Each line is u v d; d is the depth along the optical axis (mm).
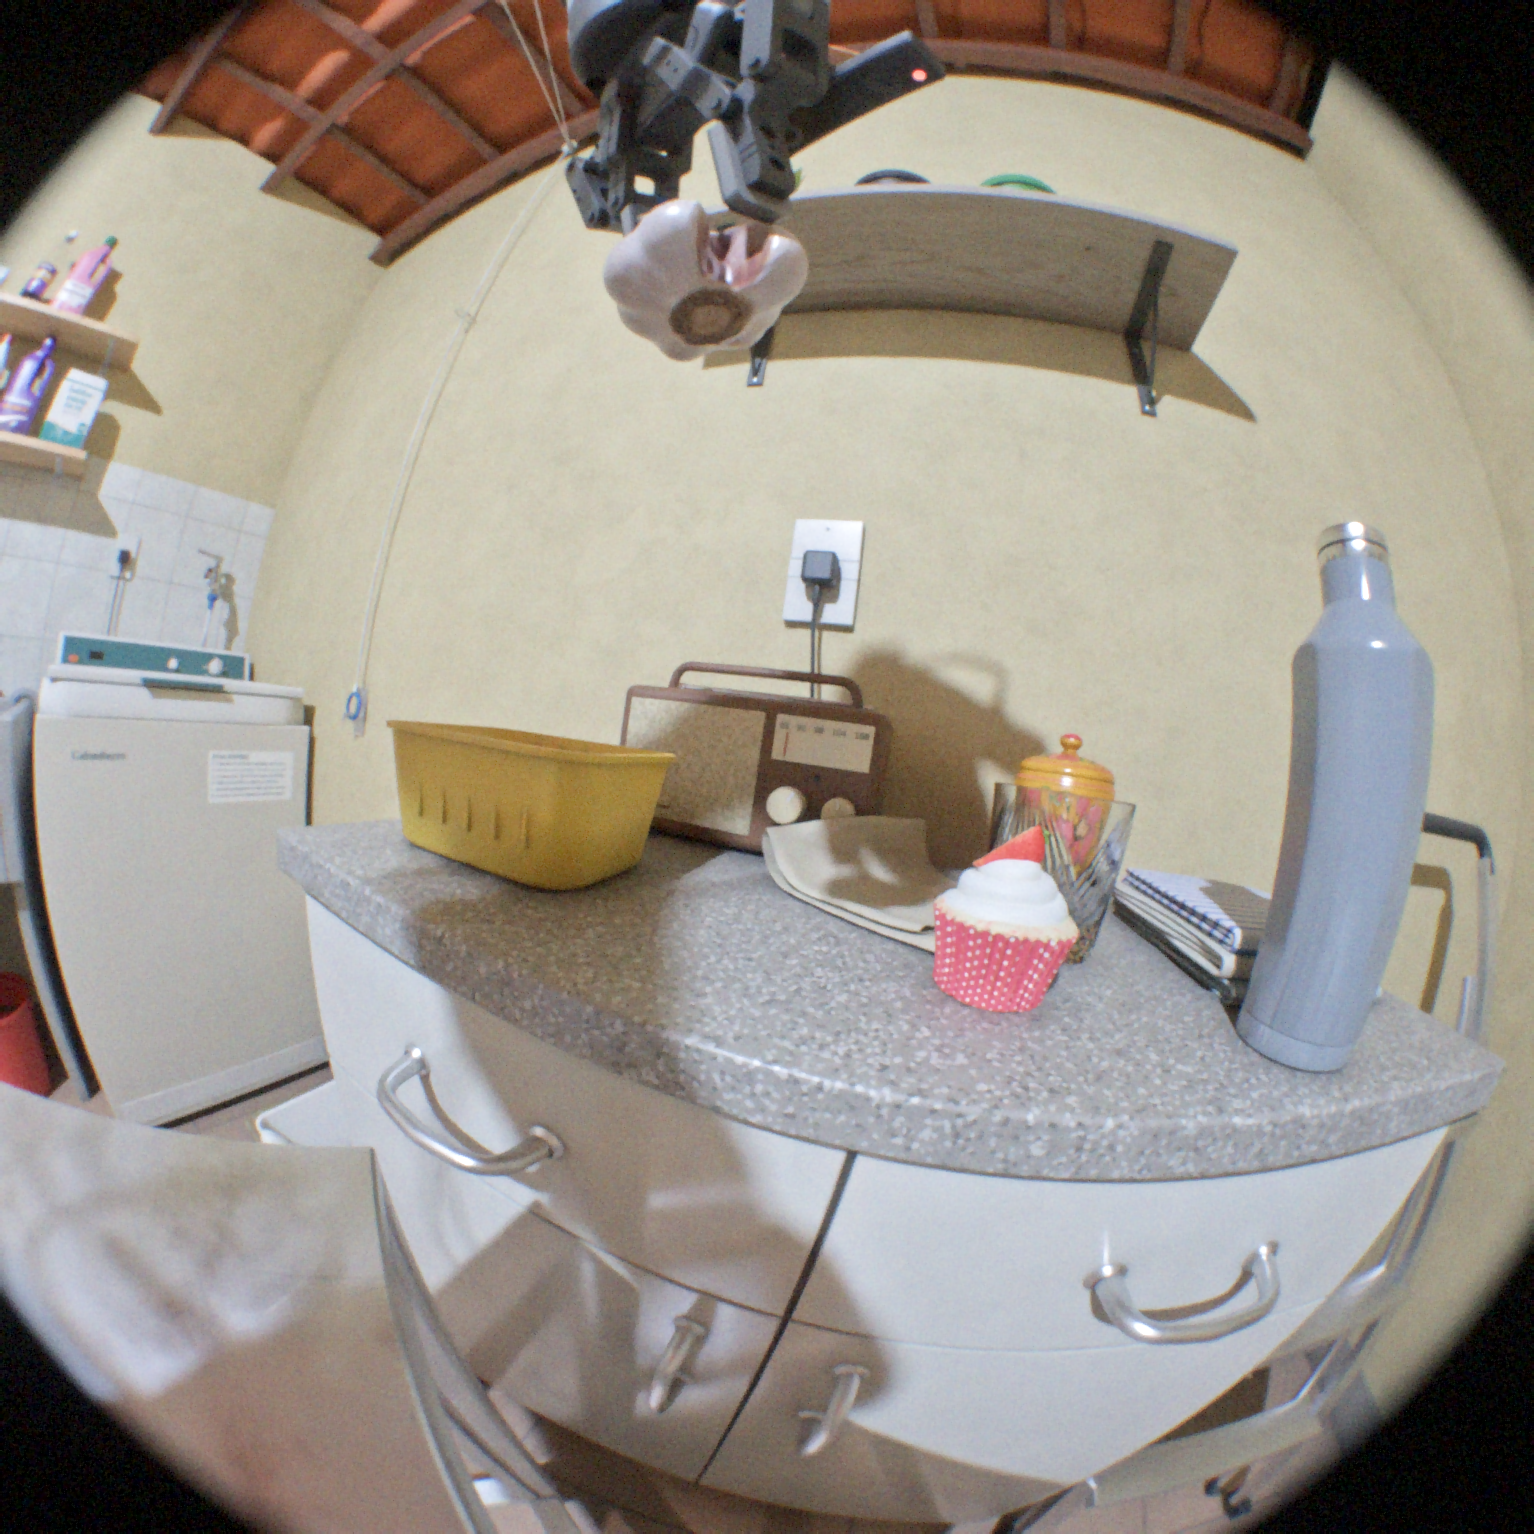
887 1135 132
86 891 362
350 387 947
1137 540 428
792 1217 156
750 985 199
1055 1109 120
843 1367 143
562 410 662
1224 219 284
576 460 648
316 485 951
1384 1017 116
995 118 398
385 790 777
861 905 301
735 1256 164
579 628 637
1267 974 136
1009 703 480
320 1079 830
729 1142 164
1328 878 115
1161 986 208
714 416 580
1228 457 375
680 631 592
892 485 513
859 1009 187
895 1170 145
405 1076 204
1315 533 337
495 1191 211
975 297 439
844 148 505
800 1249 155
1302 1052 107
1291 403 323
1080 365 431
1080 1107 119
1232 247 186
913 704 511
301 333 870
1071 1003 195
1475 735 223
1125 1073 134
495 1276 223
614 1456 232
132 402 453
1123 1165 106
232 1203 65
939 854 502
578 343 660
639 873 337
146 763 495
